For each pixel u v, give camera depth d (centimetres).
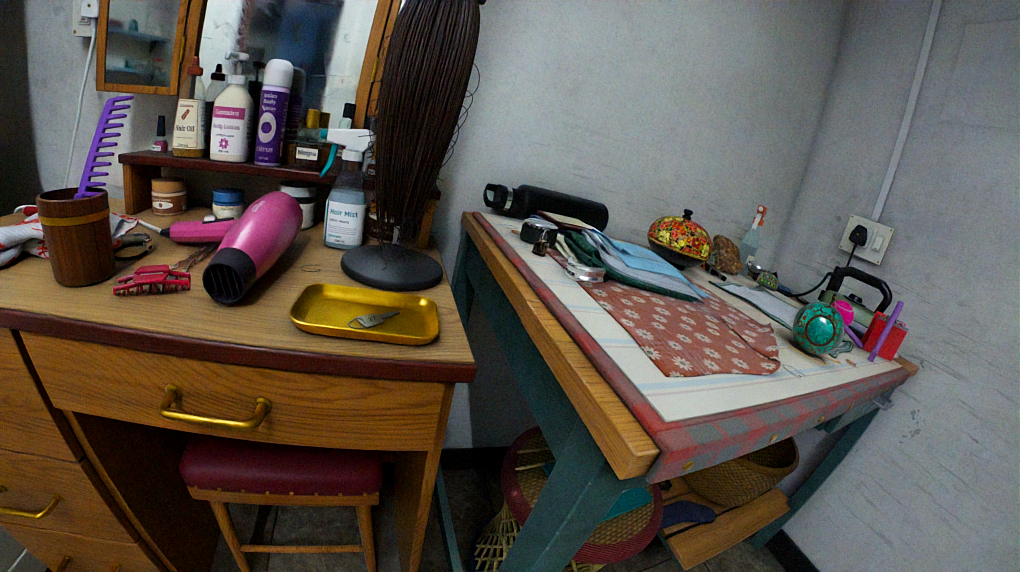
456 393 90.4
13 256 19.9
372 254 46.9
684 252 60.7
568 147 71.1
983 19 39.2
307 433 31.5
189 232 35.8
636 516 56.1
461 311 72.4
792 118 84.9
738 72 73.5
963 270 50.2
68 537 27.2
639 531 52.9
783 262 104.5
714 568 80.4
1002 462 36.8
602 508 24.8
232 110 40.9
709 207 89.0
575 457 24.4
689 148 79.3
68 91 34.6
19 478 21.5
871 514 61.2
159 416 25.5
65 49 31.6
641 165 77.6
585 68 64.4
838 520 69.4
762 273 72.0
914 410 57.9
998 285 42.6
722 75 72.8
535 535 27.9
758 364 30.5
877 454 64.6
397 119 35.0
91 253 22.3
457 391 90.2
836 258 85.5
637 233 85.4
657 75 68.9
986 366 43.5
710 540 69.1
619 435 19.2
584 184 75.7
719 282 67.0
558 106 66.7
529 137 68.0
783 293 84.4
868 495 63.7
